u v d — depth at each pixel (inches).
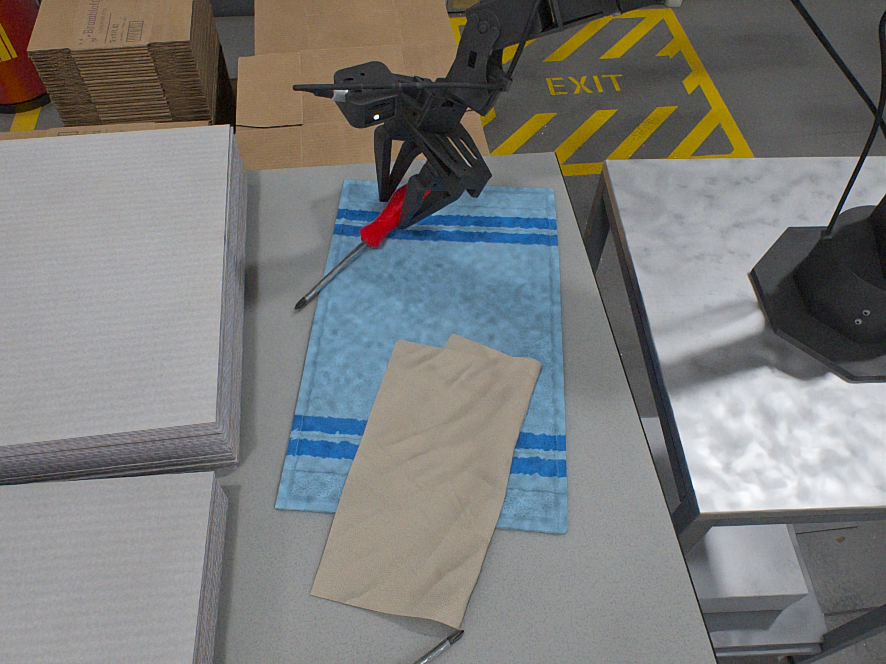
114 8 59.69
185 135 27.05
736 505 24.60
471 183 24.45
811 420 26.66
